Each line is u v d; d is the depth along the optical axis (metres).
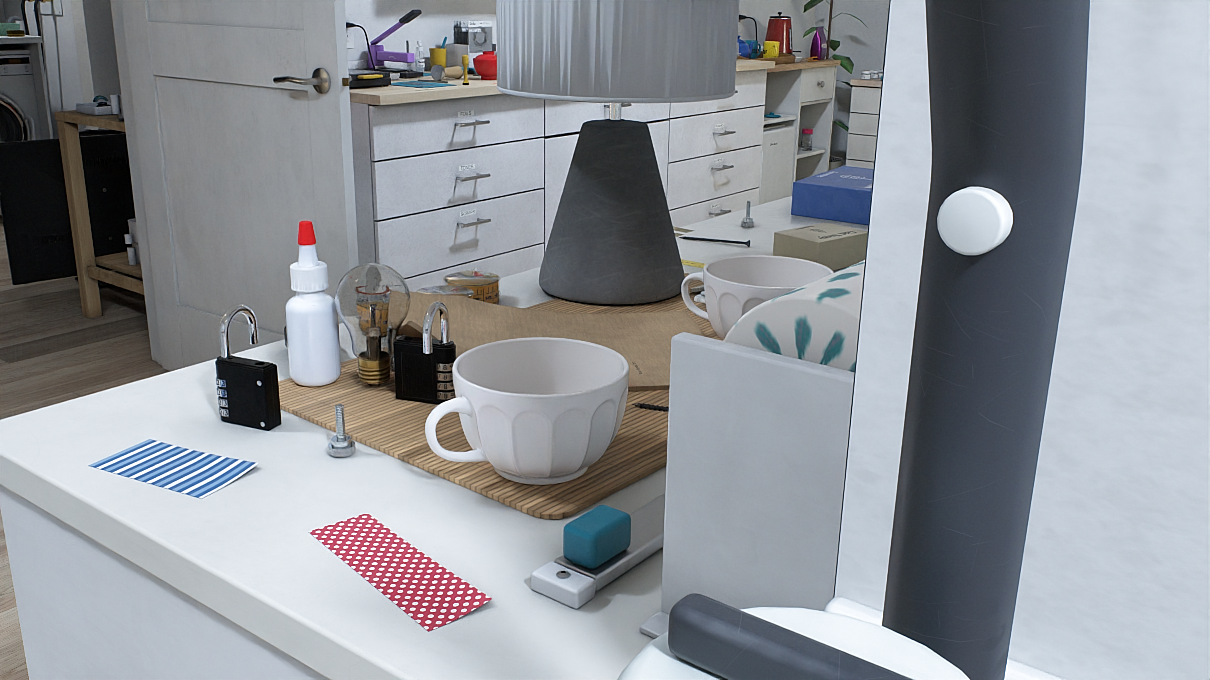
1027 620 0.331
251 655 0.630
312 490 0.727
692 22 1.030
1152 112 0.278
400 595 0.604
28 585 0.812
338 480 0.742
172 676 0.700
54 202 4.341
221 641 0.648
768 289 0.940
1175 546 0.299
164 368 3.531
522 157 3.852
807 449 0.506
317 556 0.644
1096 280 0.295
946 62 0.215
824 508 0.508
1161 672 0.309
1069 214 0.227
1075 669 0.325
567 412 0.691
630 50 1.017
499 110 3.711
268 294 3.127
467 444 0.794
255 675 0.633
